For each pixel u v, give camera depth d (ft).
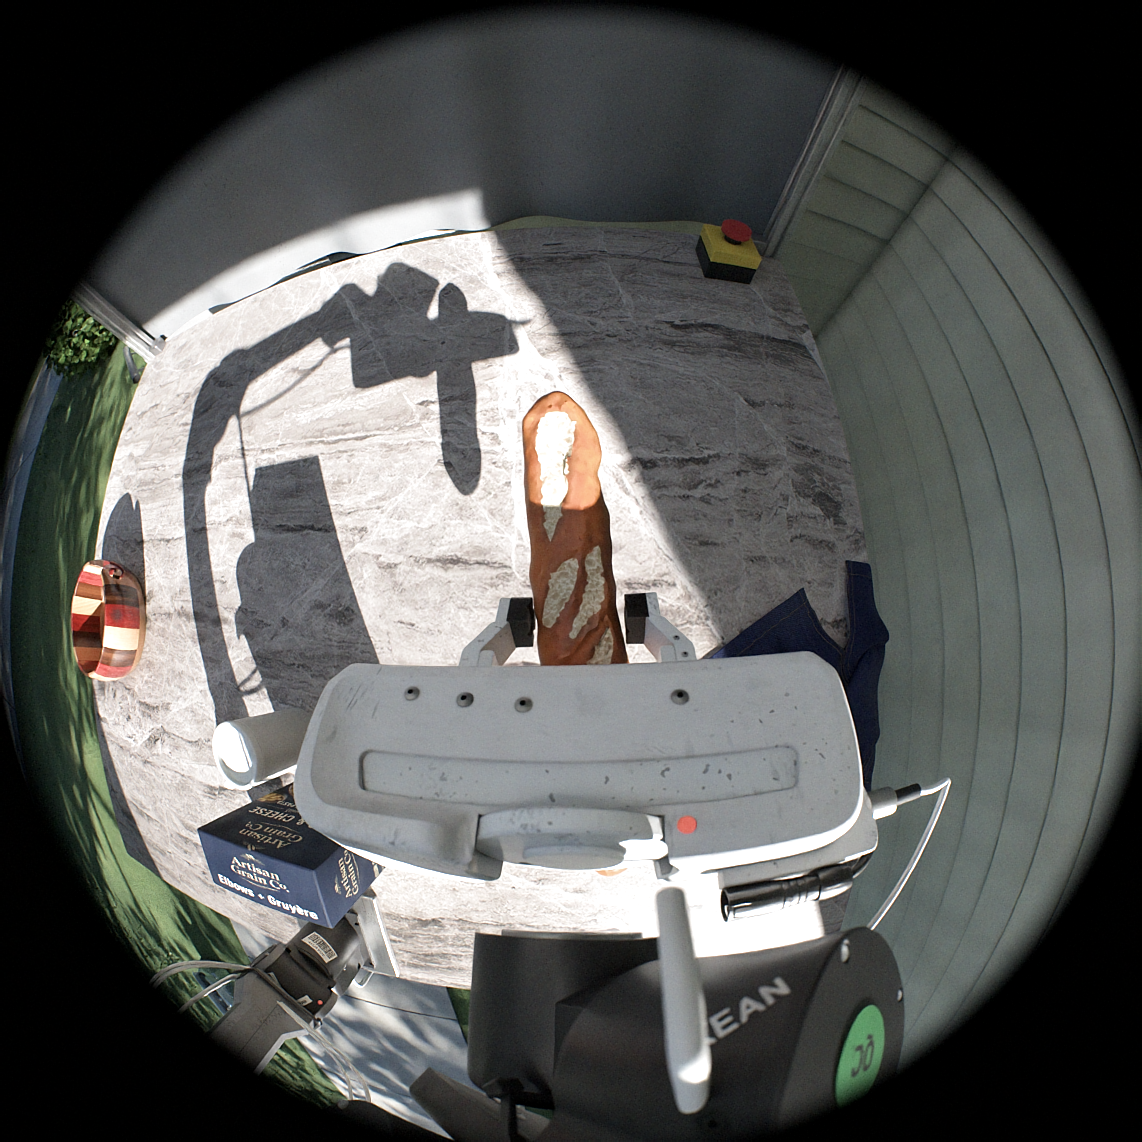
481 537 1.279
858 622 1.203
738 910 0.291
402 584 1.255
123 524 1.258
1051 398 1.015
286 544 1.264
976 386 1.615
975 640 1.914
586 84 0.714
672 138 0.981
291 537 1.267
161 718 1.148
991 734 1.642
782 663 0.457
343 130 0.704
